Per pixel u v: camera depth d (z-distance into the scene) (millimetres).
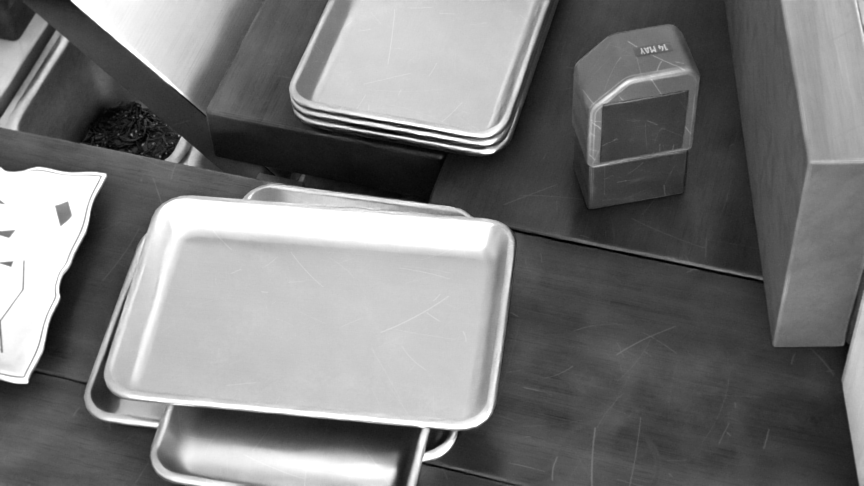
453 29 1239
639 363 1067
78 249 1145
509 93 1187
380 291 1054
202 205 1083
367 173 1222
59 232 1146
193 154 1394
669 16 1265
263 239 1084
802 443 1025
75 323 1105
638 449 1027
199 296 1058
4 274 1126
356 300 1050
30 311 1104
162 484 1025
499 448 1031
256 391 1010
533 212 1149
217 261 1075
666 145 1107
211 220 1088
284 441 1013
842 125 951
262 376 1017
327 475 997
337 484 993
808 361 1062
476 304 1045
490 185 1166
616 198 1143
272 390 1010
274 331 1038
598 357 1071
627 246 1127
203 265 1073
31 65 1482
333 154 1217
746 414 1039
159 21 1276
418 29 1241
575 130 1128
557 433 1036
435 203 1158
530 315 1094
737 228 1133
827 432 1029
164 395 986
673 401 1048
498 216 1148
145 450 1041
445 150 1179
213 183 1178
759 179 1111
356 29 1244
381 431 1015
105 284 1125
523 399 1053
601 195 1137
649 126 1090
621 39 1077
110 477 1029
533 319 1092
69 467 1035
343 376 1015
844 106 960
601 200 1141
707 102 1207
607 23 1263
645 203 1150
